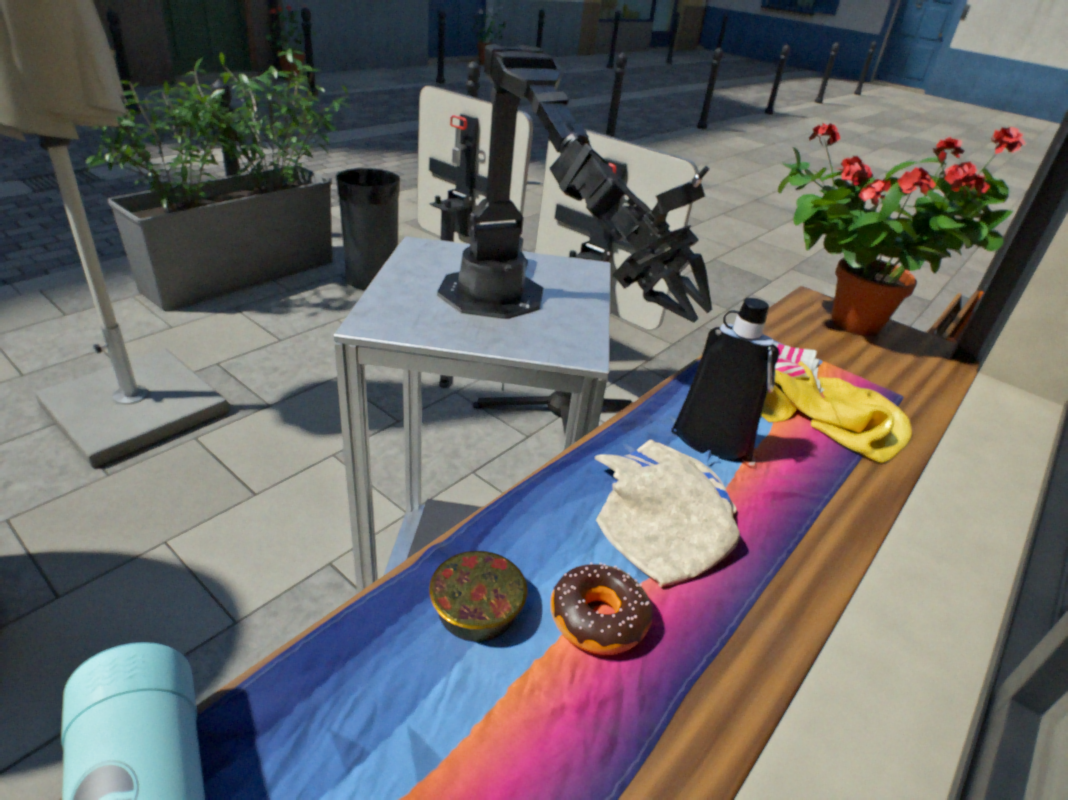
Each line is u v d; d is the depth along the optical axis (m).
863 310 1.268
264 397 2.612
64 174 1.941
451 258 1.448
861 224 1.121
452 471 2.362
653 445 0.918
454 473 2.355
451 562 0.692
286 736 0.562
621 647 0.641
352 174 3.329
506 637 0.665
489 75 1.043
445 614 0.639
